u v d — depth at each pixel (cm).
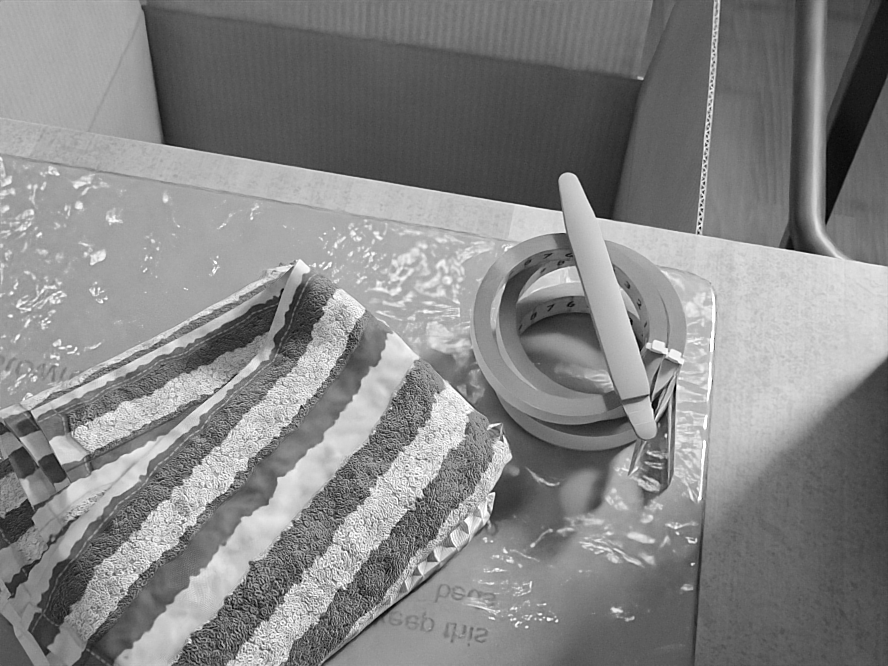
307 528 51.0
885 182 197.0
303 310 56.6
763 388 62.6
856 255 188.2
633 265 59.5
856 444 60.9
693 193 86.1
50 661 49.8
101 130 116.8
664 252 67.4
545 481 59.0
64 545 50.5
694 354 63.6
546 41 118.4
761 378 62.9
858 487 59.5
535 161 129.5
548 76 121.0
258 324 58.9
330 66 124.5
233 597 49.3
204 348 58.2
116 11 117.1
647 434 56.3
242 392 55.0
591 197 132.1
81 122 112.1
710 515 58.4
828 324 65.0
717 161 198.2
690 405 61.8
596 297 58.4
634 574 56.5
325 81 126.1
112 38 116.8
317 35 121.9
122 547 50.2
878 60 110.5
